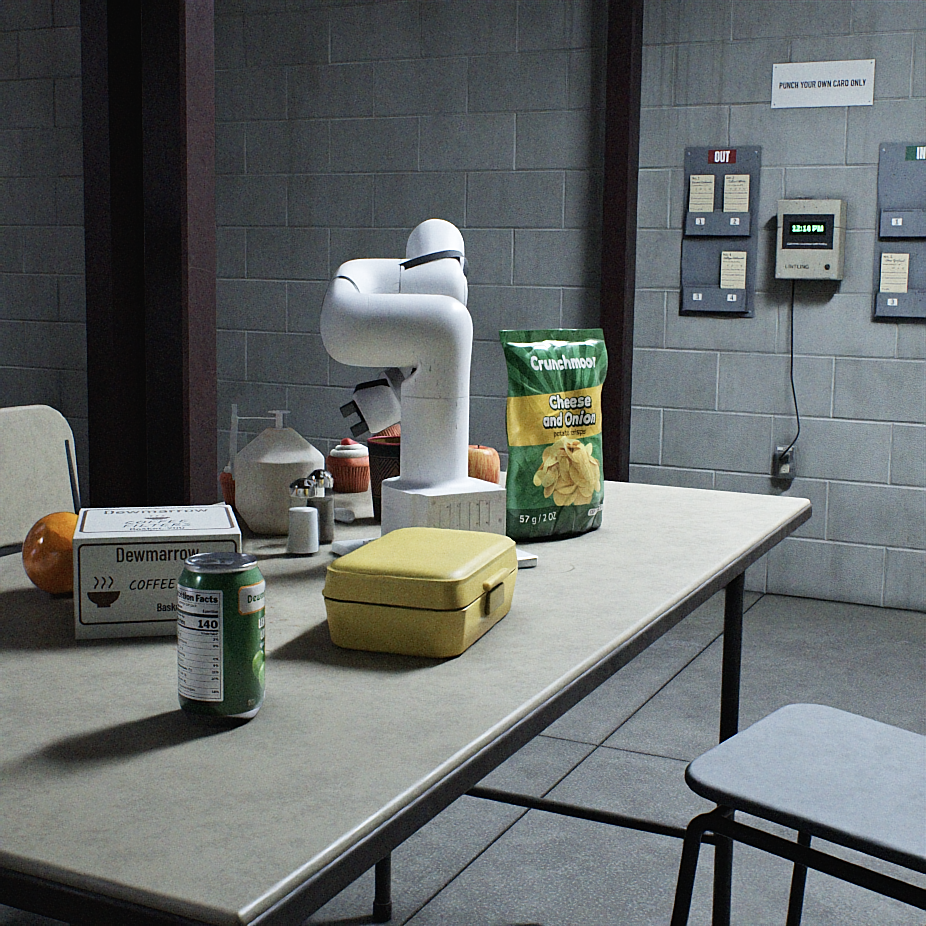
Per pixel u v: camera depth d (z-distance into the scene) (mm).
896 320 4463
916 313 4405
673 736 3273
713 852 2620
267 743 962
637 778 2996
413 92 5138
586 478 1717
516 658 1185
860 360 4533
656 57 4721
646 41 4730
